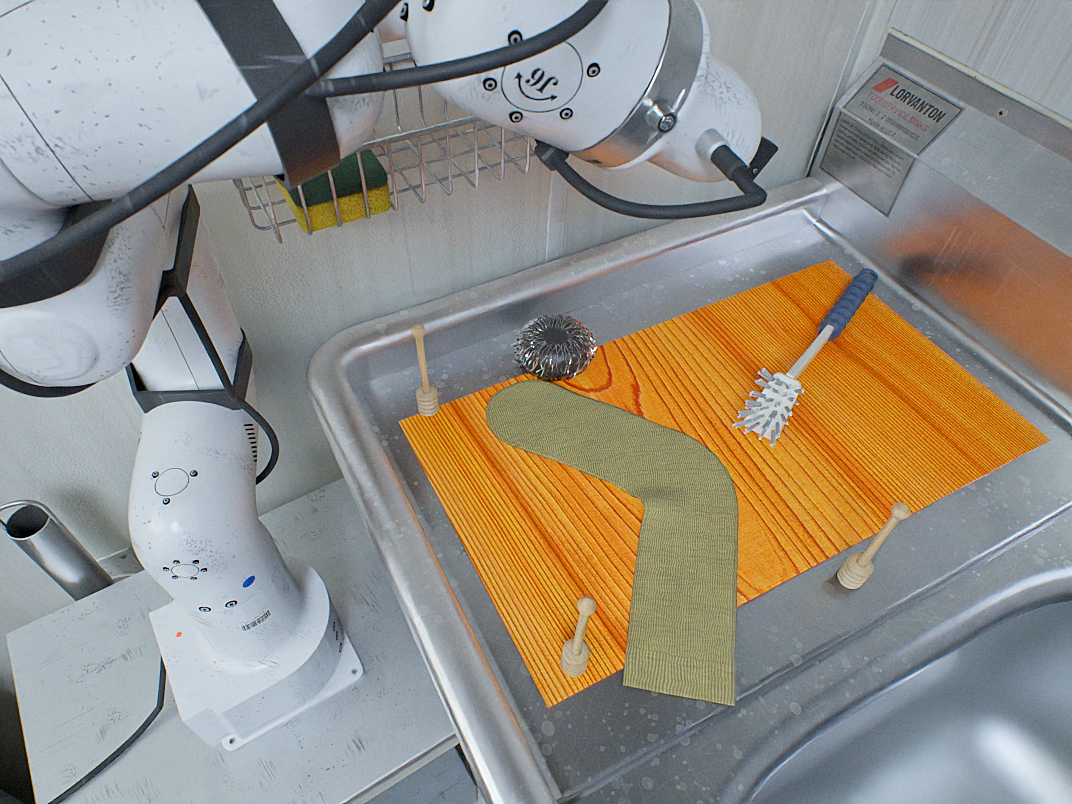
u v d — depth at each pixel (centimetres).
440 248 74.4
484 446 68.3
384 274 73.4
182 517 45.6
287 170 26.6
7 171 25.8
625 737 52.2
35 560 67.7
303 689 62.7
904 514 51.6
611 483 65.7
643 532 62.1
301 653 60.6
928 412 71.3
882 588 59.7
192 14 24.0
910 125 76.6
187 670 59.7
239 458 50.4
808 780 75.2
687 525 62.6
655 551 61.0
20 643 68.7
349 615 70.6
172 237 43.0
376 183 52.5
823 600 59.0
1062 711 75.2
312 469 89.6
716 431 69.6
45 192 27.0
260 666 59.8
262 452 83.3
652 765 53.1
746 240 86.7
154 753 62.6
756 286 83.4
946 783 78.9
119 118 25.0
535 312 78.1
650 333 78.1
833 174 85.9
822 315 80.0
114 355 33.4
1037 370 71.9
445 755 105.9
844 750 76.2
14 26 23.9
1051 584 63.0
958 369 75.0
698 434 69.4
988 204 70.5
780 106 82.9
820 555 61.3
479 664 50.7
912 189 77.3
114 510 79.0
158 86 24.6
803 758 62.9
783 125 85.4
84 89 24.4
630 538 62.2
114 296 32.0
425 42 26.3
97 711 64.8
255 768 61.9
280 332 72.5
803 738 55.3
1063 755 76.6
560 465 67.0
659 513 62.5
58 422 67.8
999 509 64.6
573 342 71.6
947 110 74.5
